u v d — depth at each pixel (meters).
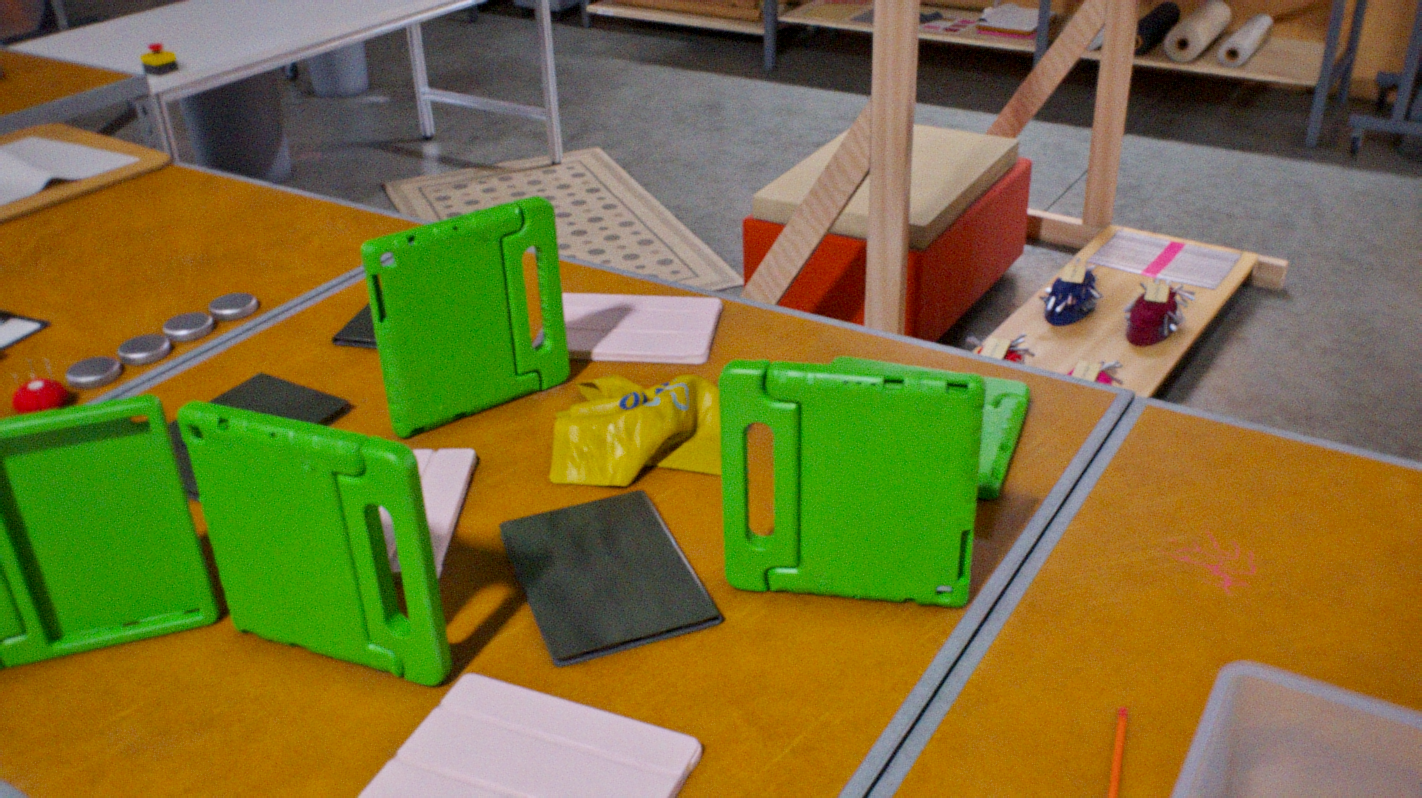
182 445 1.676
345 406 1.758
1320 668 1.286
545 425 1.726
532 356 1.767
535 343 1.896
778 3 7.047
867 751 1.205
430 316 1.647
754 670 1.304
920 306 3.565
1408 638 1.320
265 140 5.062
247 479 1.241
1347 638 1.323
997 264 4.047
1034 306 3.813
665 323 1.942
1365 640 1.319
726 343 1.916
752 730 1.232
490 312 1.699
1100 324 3.703
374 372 1.866
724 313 2.002
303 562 1.270
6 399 1.824
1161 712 1.239
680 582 1.405
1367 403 3.499
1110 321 3.718
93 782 1.196
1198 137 5.371
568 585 1.405
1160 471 1.594
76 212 2.439
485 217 1.644
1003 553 1.460
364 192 5.064
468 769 1.177
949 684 1.280
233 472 1.244
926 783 1.169
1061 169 5.089
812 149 5.363
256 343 1.954
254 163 5.068
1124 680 1.278
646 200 4.900
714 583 1.426
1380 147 5.213
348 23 4.164
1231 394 3.558
